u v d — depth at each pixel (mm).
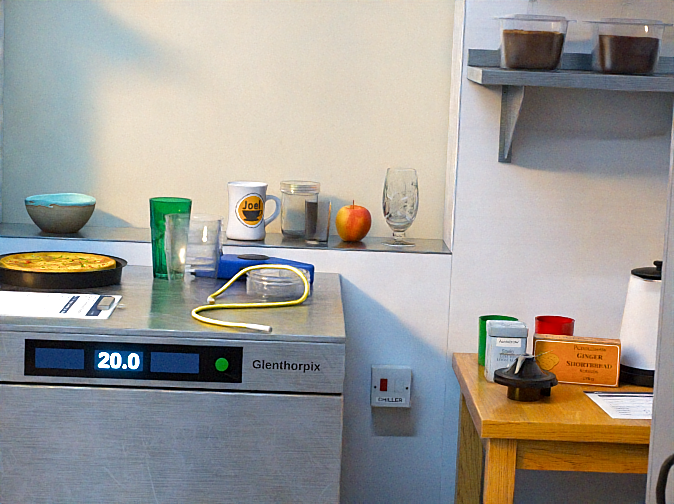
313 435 2708
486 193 3350
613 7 3298
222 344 2681
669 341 1990
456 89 3371
